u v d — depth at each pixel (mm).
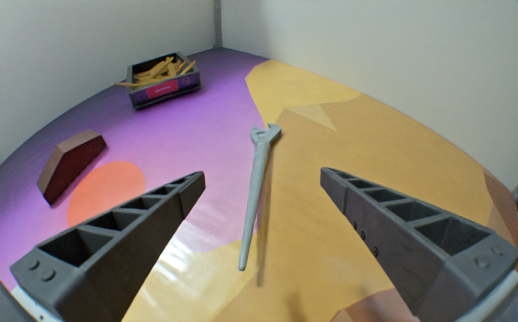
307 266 212
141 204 73
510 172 254
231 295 187
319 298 184
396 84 451
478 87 272
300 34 574
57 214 226
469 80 285
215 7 717
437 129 416
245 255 187
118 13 459
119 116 435
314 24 521
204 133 382
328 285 194
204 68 643
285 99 483
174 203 77
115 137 374
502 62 183
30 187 253
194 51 789
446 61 313
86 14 371
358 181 89
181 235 235
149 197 74
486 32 184
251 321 167
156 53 666
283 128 397
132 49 582
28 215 207
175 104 464
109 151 342
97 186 279
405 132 410
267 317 170
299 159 337
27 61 275
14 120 309
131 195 273
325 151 352
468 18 205
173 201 77
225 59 712
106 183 285
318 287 193
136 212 58
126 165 317
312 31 540
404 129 419
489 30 173
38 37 269
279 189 292
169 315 162
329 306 176
